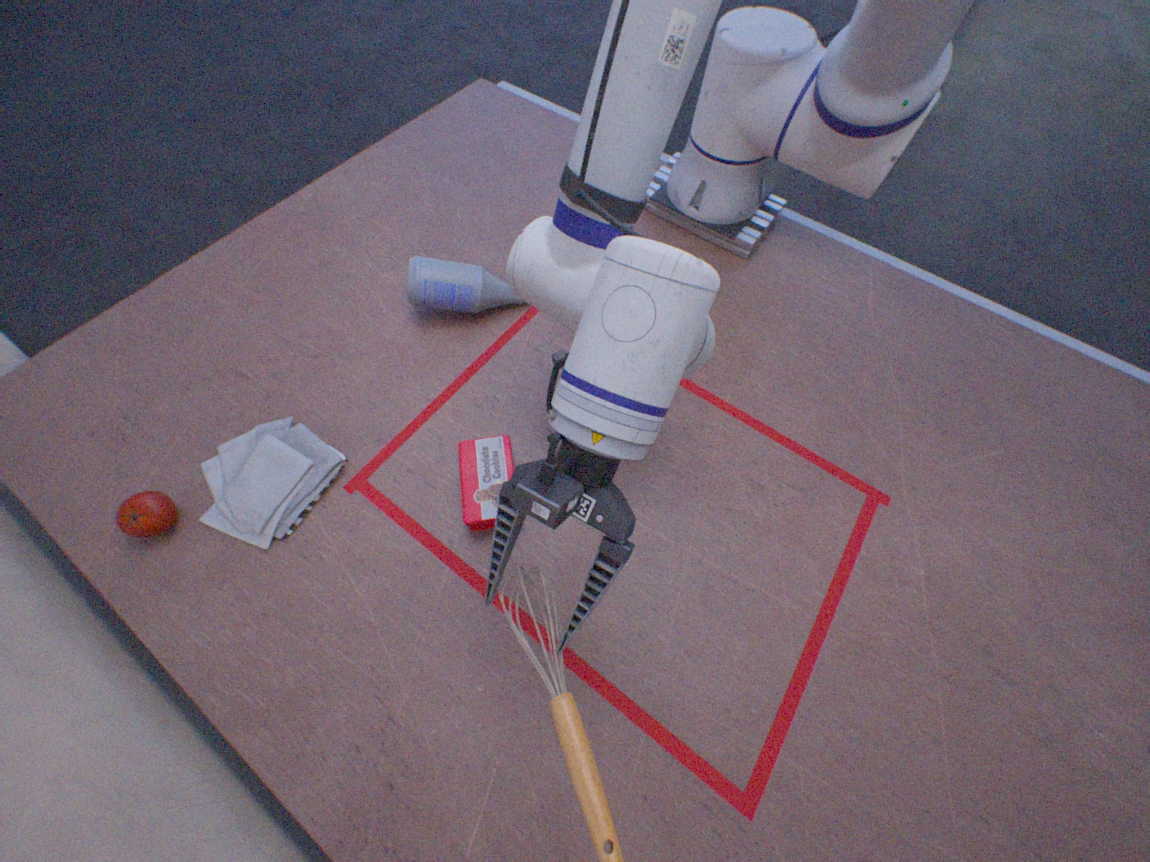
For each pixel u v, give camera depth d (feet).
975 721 1.876
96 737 1.609
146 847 1.392
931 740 1.841
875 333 2.814
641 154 1.372
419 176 3.377
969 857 1.675
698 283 1.125
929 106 2.101
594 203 1.352
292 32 9.797
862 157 2.244
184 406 2.439
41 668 1.702
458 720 1.826
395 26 10.045
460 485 2.281
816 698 1.898
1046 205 7.842
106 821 1.375
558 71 9.372
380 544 2.136
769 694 1.900
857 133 2.092
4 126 8.006
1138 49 10.629
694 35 1.206
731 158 2.685
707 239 3.141
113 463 2.280
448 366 2.607
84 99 8.447
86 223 6.954
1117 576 2.168
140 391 2.473
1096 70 10.097
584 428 1.212
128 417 2.399
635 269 1.122
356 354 2.627
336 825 1.665
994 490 2.354
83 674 1.823
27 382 2.478
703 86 2.569
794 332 2.798
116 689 1.878
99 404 2.430
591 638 1.978
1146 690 1.946
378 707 1.838
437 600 2.030
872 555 2.180
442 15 10.341
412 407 2.477
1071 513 2.308
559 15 10.505
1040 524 2.276
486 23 10.227
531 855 1.643
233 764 1.977
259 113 8.395
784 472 2.366
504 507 1.479
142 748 1.709
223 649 1.916
